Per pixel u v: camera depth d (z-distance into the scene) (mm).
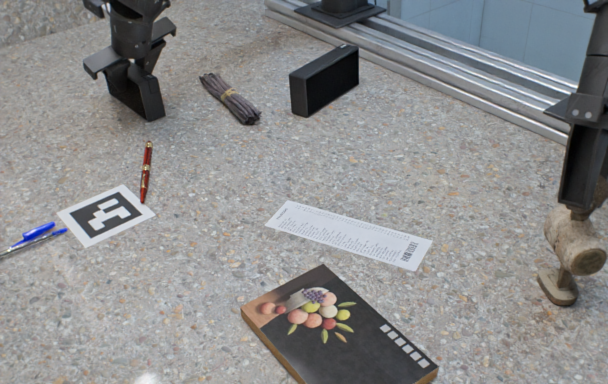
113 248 734
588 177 524
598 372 561
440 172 827
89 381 580
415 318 623
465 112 954
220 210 784
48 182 854
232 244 729
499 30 2509
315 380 550
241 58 1159
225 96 993
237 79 1087
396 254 700
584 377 557
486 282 659
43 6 1273
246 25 1293
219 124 961
